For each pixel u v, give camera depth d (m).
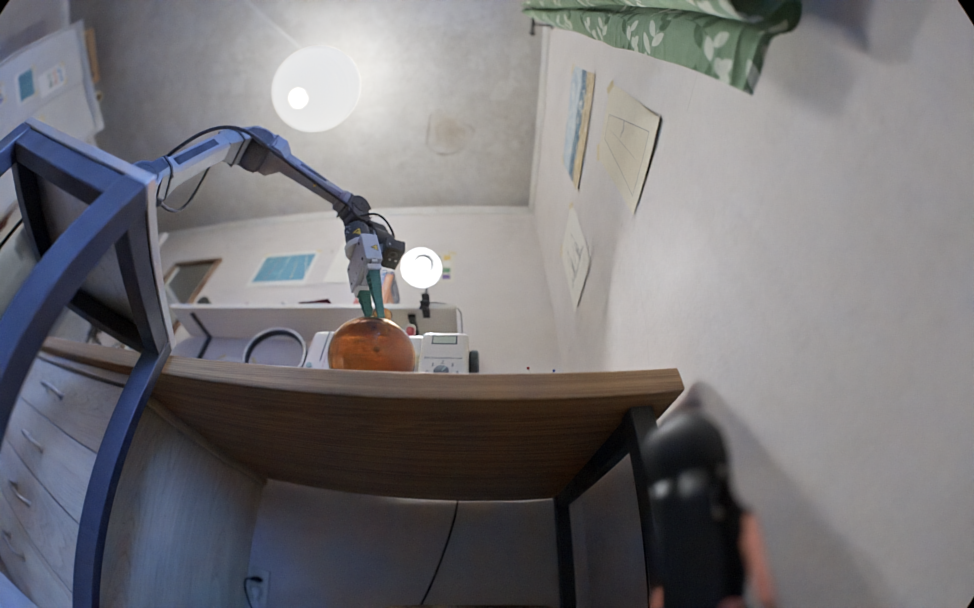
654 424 0.401
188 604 0.371
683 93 0.379
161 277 0.302
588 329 0.910
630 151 0.588
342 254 1.629
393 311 1.122
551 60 1.183
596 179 0.808
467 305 1.396
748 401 0.296
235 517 0.662
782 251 0.249
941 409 0.066
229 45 1.080
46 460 0.236
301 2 1.008
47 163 0.116
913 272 0.100
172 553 0.399
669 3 0.235
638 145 0.548
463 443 0.507
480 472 0.631
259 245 1.713
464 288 1.464
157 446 0.456
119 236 0.187
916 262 0.097
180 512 0.471
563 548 0.710
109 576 0.205
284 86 0.980
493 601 0.678
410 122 1.555
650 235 0.544
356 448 0.545
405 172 1.768
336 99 1.086
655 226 0.524
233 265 1.594
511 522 0.835
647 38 0.330
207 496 0.577
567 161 1.078
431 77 1.383
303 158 1.654
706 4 0.175
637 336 0.604
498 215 1.871
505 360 1.215
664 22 0.283
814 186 0.194
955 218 0.054
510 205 1.936
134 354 0.409
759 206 0.276
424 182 1.819
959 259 0.055
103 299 0.309
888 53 0.062
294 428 0.495
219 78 1.204
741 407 0.307
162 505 0.424
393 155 1.688
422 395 0.398
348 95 1.120
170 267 1.611
